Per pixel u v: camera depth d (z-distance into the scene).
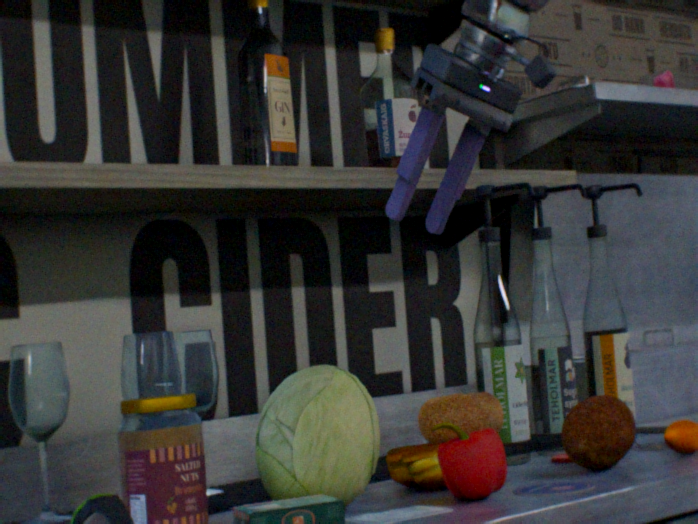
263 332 1.977
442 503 1.464
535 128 2.297
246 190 1.712
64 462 1.730
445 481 1.478
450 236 2.233
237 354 1.942
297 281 2.028
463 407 1.574
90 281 1.794
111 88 1.843
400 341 2.157
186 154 1.915
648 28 2.678
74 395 1.763
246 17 2.009
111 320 1.810
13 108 1.742
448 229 2.237
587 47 2.544
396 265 2.166
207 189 1.662
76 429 1.760
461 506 1.423
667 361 2.199
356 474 1.433
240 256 1.962
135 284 1.840
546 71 1.327
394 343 2.148
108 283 1.812
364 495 1.613
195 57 1.941
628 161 2.596
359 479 1.441
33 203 1.631
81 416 1.767
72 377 1.763
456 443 1.456
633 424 1.653
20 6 1.762
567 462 1.745
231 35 1.987
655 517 1.466
